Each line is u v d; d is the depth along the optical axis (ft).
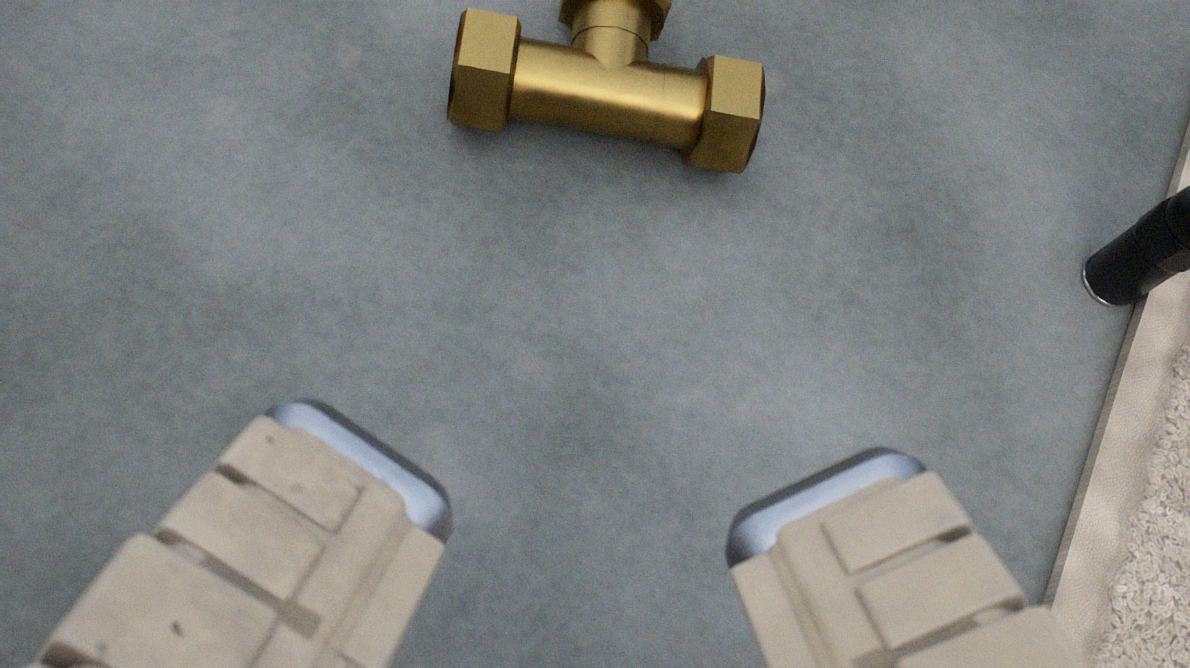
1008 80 0.851
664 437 0.683
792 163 0.782
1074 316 0.777
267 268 0.677
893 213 0.782
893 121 0.814
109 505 0.606
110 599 0.244
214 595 0.262
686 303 0.723
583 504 0.657
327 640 0.277
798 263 0.751
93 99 0.699
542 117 0.711
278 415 0.329
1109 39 0.889
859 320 0.742
